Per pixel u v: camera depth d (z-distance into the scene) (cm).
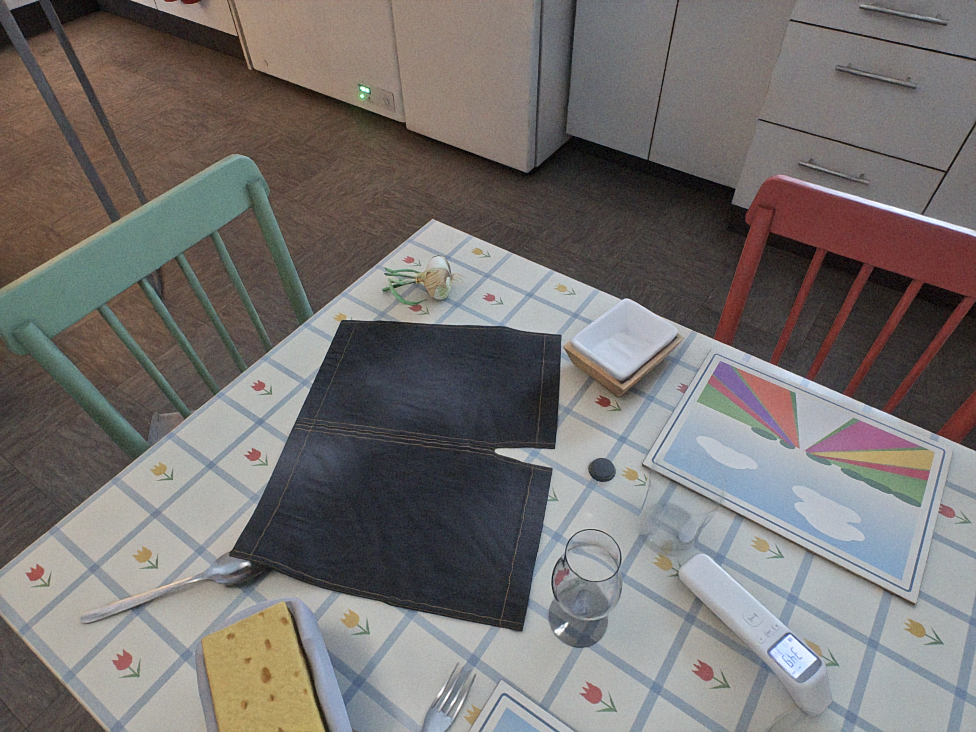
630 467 73.4
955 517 68.8
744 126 205.8
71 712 125.7
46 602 64.2
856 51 161.0
